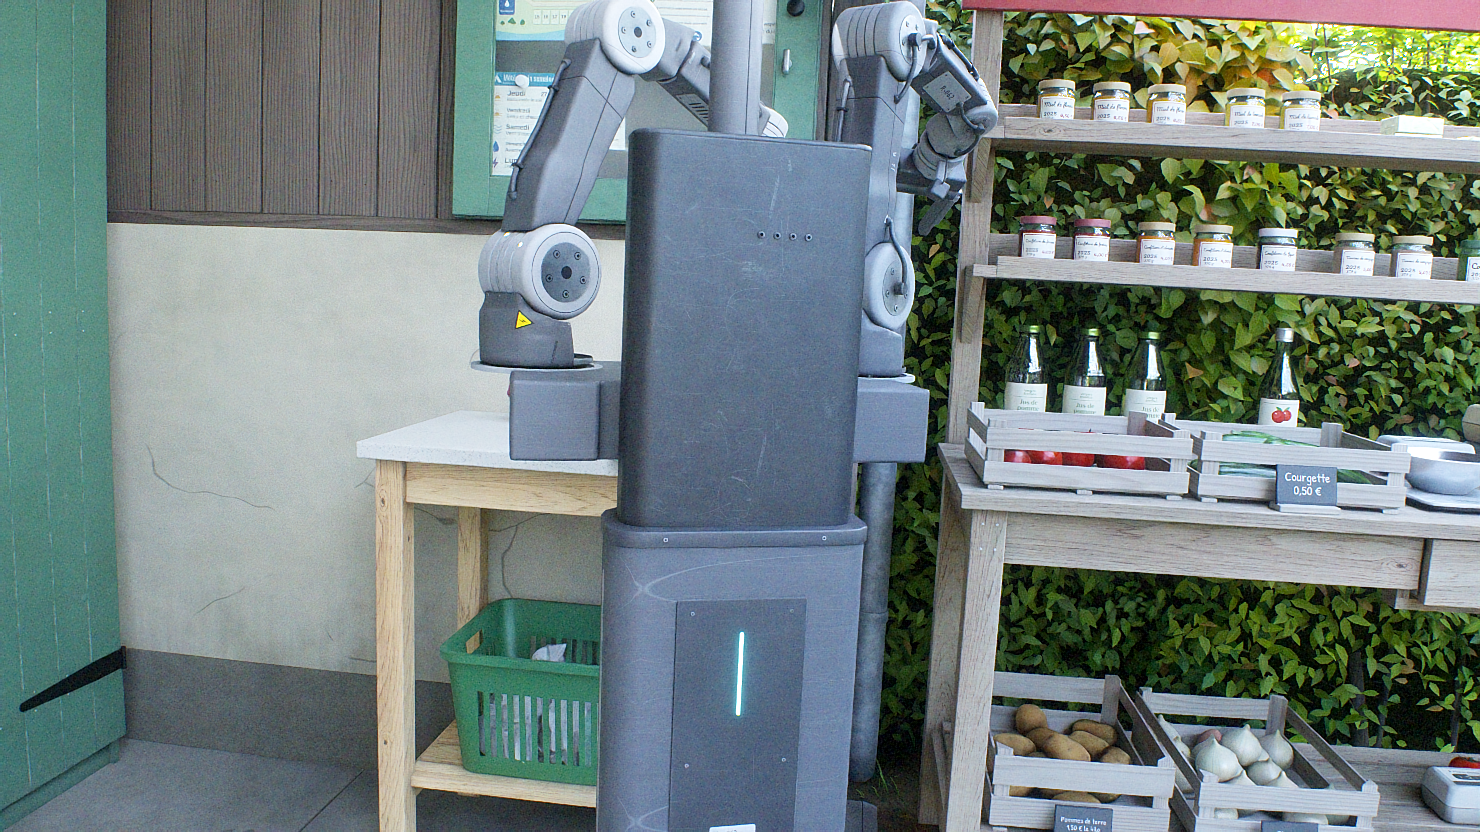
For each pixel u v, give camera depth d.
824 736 1.009
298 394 2.208
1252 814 1.789
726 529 0.961
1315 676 2.421
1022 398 1.986
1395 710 2.635
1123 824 1.702
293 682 2.291
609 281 2.101
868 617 2.136
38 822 1.975
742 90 1.021
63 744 2.050
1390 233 2.446
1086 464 1.752
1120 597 2.568
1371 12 1.890
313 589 2.259
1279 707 2.028
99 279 2.089
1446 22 1.876
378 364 2.178
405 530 1.764
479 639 2.159
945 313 2.463
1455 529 1.500
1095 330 1.974
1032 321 2.385
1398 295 1.830
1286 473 1.550
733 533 0.957
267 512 2.250
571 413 1.005
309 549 2.248
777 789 1.003
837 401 0.980
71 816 2.008
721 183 0.928
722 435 0.959
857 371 0.993
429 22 2.078
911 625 2.366
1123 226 2.260
